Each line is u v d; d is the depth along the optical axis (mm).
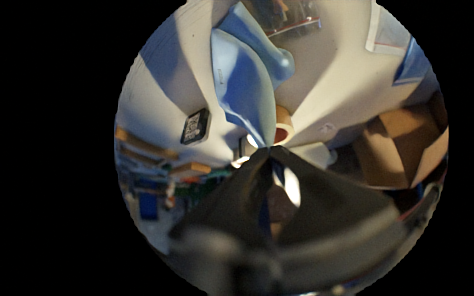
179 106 149
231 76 115
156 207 2468
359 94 213
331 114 277
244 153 273
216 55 89
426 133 222
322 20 80
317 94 201
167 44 57
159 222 2234
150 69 68
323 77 165
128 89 57
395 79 164
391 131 282
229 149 359
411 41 56
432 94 193
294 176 50
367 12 55
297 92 190
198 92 140
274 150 83
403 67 121
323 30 93
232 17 60
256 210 56
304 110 243
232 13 56
